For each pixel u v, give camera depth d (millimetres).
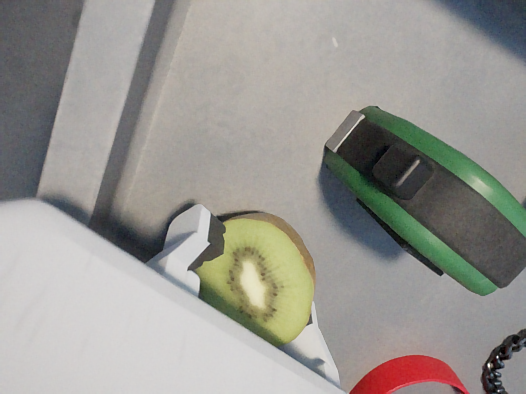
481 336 264
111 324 68
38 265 61
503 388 289
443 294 235
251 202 172
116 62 86
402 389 262
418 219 122
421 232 123
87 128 89
